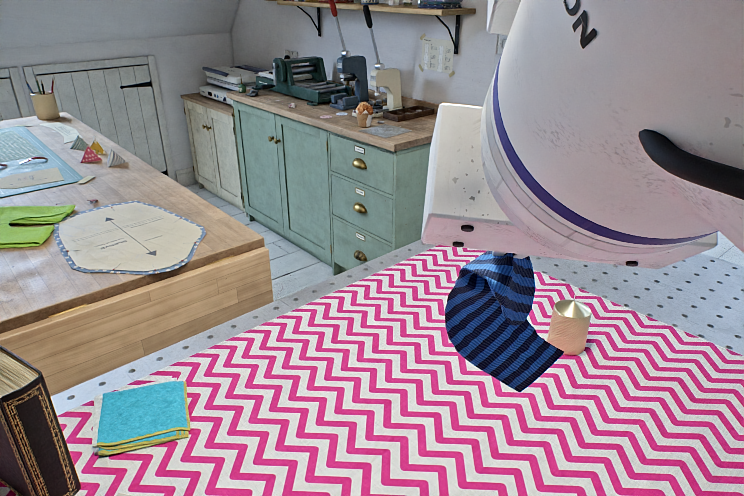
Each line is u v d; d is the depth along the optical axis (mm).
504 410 891
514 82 160
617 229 168
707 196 119
